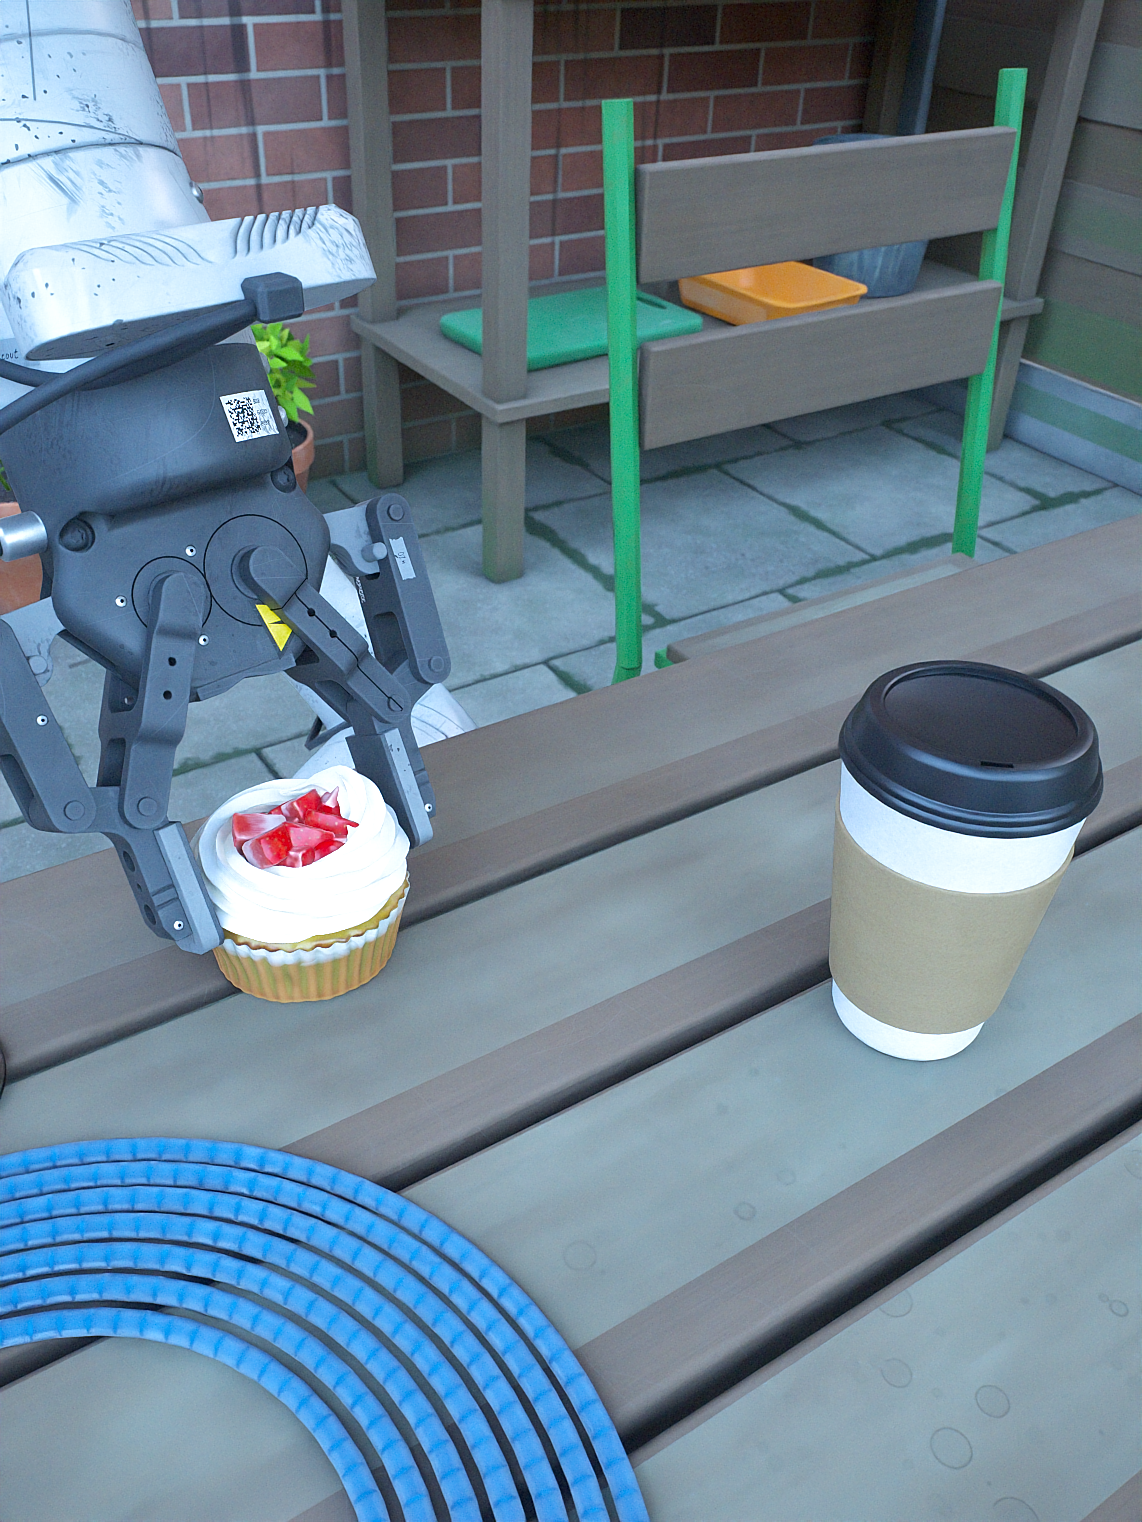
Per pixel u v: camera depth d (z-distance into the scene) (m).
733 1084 0.376
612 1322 0.315
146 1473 0.283
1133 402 2.503
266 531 0.380
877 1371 0.308
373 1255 0.321
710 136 2.547
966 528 1.283
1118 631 0.598
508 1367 0.305
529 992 0.402
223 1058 0.377
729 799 0.496
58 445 0.336
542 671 1.945
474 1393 0.300
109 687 0.375
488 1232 0.334
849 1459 0.291
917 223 1.096
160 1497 0.279
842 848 0.356
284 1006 0.394
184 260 0.300
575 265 2.527
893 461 2.631
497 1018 0.393
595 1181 0.348
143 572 0.358
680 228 0.969
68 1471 0.283
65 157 0.325
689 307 2.406
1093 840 0.483
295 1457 0.287
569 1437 0.287
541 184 2.402
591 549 2.272
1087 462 2.612
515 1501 0.276
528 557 2.240
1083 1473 0.290
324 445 2.427
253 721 1.813
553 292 2.452
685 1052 0.385
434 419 2.527
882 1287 0.345
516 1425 0.289
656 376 1.001
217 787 1.690
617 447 1.027
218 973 0.404
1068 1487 0.288
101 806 0.355
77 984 0.399
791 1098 0.372
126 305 0.292
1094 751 0.326
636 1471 0.287
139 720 0.353
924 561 2.280
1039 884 0.337
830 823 0.475
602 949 0.419
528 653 1.985
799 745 0.515
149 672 0.353
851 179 1.034
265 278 0.308
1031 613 0.608
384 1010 0.394
